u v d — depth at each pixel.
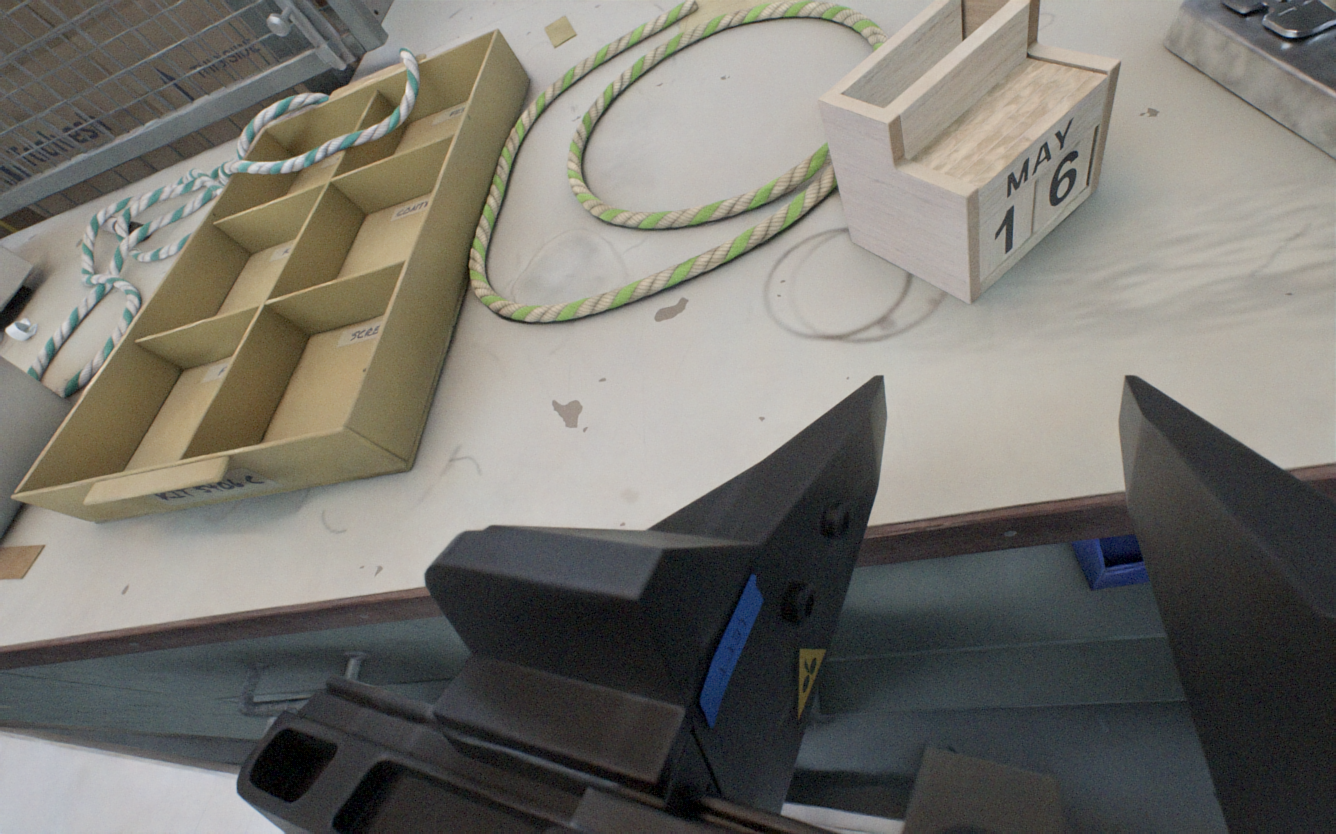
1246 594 0.067
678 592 0.062
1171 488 0.083
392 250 0.441
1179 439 0.083
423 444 0.328
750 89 0.391
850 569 0.108
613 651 0.062
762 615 0.079
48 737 0.318
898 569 0.632
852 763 0.950
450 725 0.071
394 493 0.316
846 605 0.632
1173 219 0.239
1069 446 0.209
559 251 0.374
